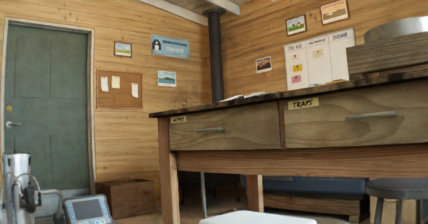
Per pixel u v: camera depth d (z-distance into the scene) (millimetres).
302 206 3065
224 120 1282
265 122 1138
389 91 831
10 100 3155
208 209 3677
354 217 2655
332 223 2725
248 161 1245
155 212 3591
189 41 4708
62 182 3435
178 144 1490
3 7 3076
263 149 1212
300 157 1081
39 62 3395
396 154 850
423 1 2764
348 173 954
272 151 1165
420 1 2785
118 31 3980
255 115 1171
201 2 4471
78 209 1827
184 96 4552
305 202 3043
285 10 3946
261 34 4215
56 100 3494
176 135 1502
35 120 3316
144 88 4153
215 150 1384
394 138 818
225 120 1278
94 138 3655
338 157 981
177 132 1497
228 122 1266
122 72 3960
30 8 3274
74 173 3540
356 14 3278
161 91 4316
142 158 4033
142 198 3508
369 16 3173
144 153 4059
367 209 2831
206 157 1416
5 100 3120
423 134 761
